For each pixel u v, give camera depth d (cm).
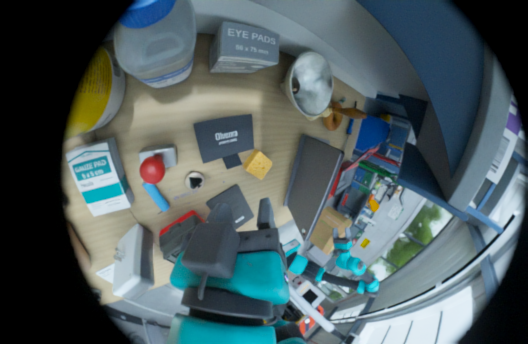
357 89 44.2
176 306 107.7
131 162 11.0
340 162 23.9
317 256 405.9
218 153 20.7
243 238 9.3
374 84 41.0
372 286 50.4
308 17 12.1
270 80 22.6
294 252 87.5
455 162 6.0
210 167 22.2
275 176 36.1
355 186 289.3
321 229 275.5
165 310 90.7
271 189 37.2
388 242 296.0
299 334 18.5
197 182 20.4
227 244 7.0
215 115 18.9
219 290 5.5
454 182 5.9
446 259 133.1
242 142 23.2
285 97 26.9
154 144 13.3
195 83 14.1
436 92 5.8
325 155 27.4
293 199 40.9
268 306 6.2
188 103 14.8
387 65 21.7
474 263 51.3
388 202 281.4
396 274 280.6
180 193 19.3
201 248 6.2
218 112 19.0
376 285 50.7
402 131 228.9
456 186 5.5
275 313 11.0
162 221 17.6
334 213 330.0
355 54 22.0
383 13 5.4
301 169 37.8
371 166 16.6
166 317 92.6
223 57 9.8
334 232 64.6
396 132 240.2
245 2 7.9
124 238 10.7
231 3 7.2
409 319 117.9
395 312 154.3
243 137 22.9
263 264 7.3
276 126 29.0
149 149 11.5
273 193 38.5
